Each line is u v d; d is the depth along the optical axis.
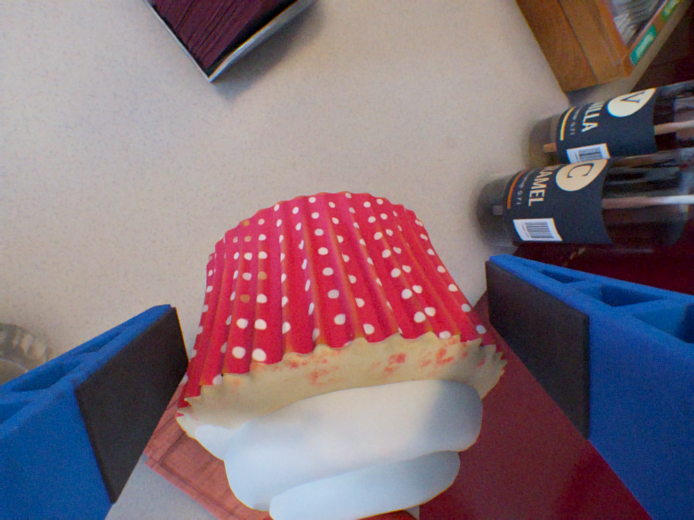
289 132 0.395
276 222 0.099
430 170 0.467
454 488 0.351
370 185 0.435
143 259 0.345
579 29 0.490
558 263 0.467
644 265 0.395
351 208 0.099
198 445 0.356
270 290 0.089
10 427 0.050
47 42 0.308
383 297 0.083
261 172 0.385
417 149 0.458
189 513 0.367
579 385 0.064
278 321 0.084
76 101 0.319
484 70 0.496
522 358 0.086
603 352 0.058
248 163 0.380
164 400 0.089
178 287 0.358
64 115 0.316
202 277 0.366
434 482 0.083
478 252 0.501
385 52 0.437
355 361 0.076
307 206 0.099
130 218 0.340
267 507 0.095
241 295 0.091
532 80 0.533
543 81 0.542
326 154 0.412
